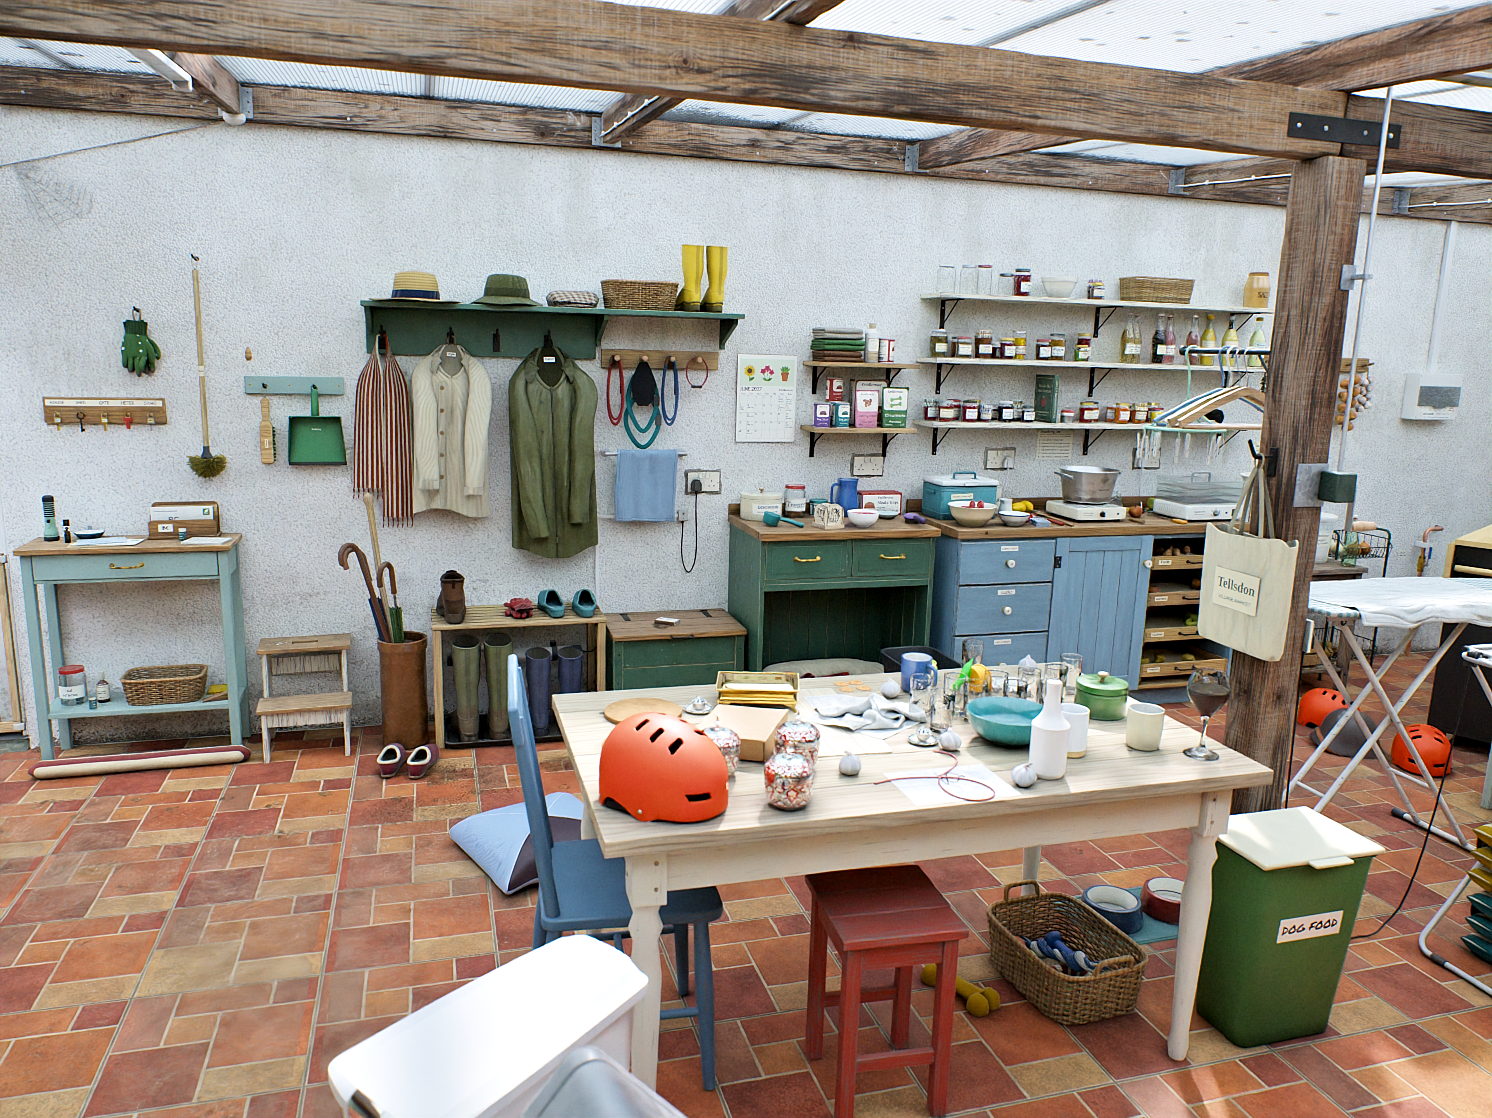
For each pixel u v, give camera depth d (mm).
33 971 2767
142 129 3940
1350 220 2581
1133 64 2929
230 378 4190
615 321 4574
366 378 4287
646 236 4541
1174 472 5543
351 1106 1463
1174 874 3479
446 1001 1676
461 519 4552
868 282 4864
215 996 2690
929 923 2265
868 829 2096
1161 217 5229
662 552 4836
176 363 4125
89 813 3687
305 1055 2481
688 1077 2446
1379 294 5697
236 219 4087
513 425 4389
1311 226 2585
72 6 1787
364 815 3741
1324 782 4279
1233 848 2541
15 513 4067
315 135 4108
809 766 2089
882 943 2205
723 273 4407
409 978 2793
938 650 4641
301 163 4113
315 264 4197
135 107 3881
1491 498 6215
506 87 3810
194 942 2926
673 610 4884
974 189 4923
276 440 4282
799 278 4768
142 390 4110
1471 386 6006
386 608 4358
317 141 4114
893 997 2543
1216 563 2843
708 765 2033
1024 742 2421
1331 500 2666
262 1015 2621
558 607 4507
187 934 2964
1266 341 5548
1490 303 5929
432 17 1947
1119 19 2459
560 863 2501
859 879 2446
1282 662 2790
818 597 5081
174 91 3906
